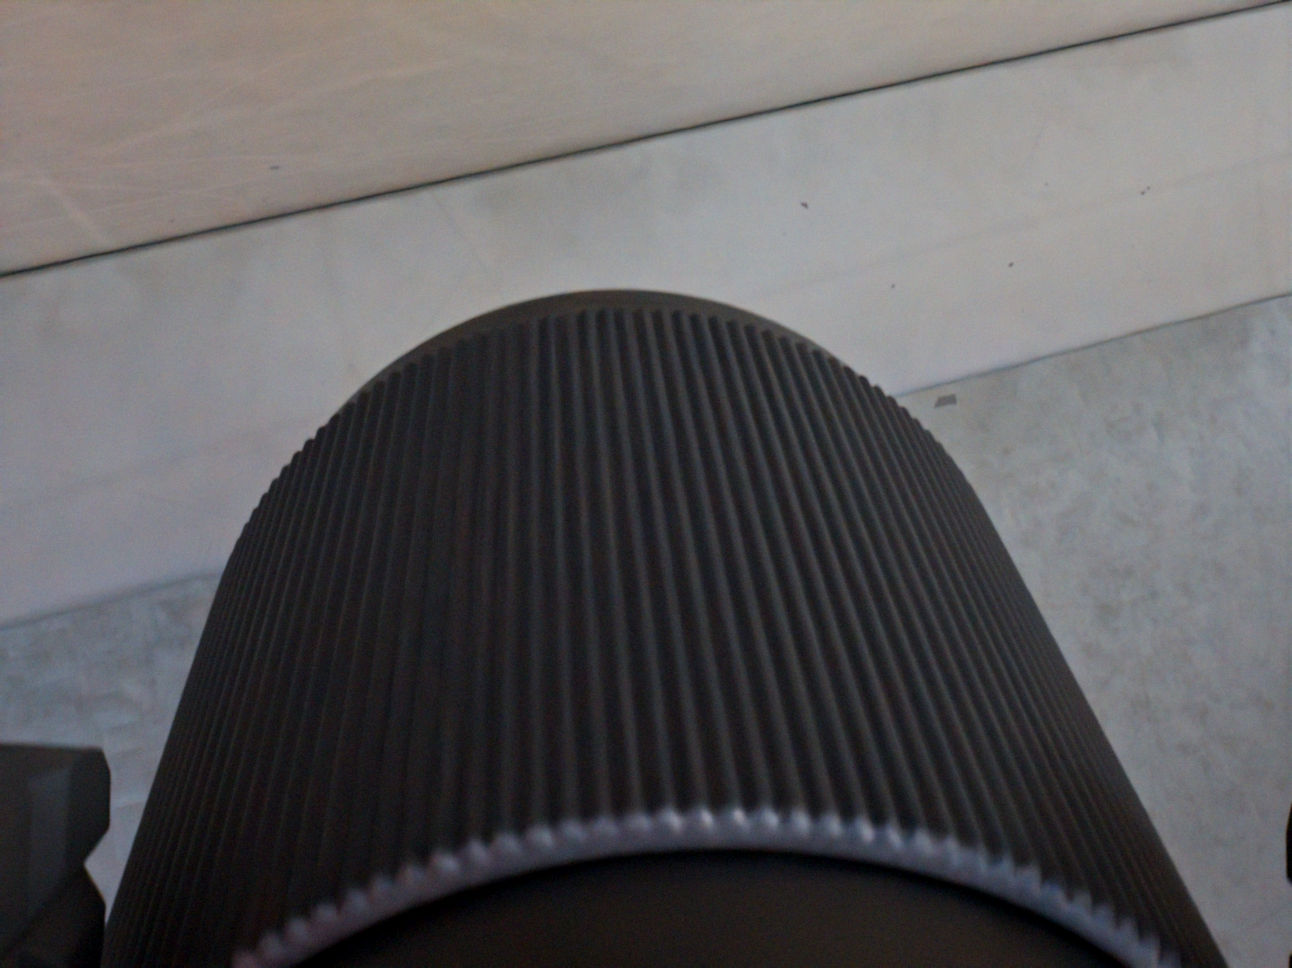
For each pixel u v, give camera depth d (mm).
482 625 93
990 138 230
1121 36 242
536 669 87
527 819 76
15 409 198
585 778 78
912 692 89
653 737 80
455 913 74
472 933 73
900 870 77
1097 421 213
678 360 128
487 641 92
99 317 205
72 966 81
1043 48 237
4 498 194
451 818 78
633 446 113
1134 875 85
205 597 190
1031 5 213
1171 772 195
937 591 103
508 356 131
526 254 215
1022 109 233
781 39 198
